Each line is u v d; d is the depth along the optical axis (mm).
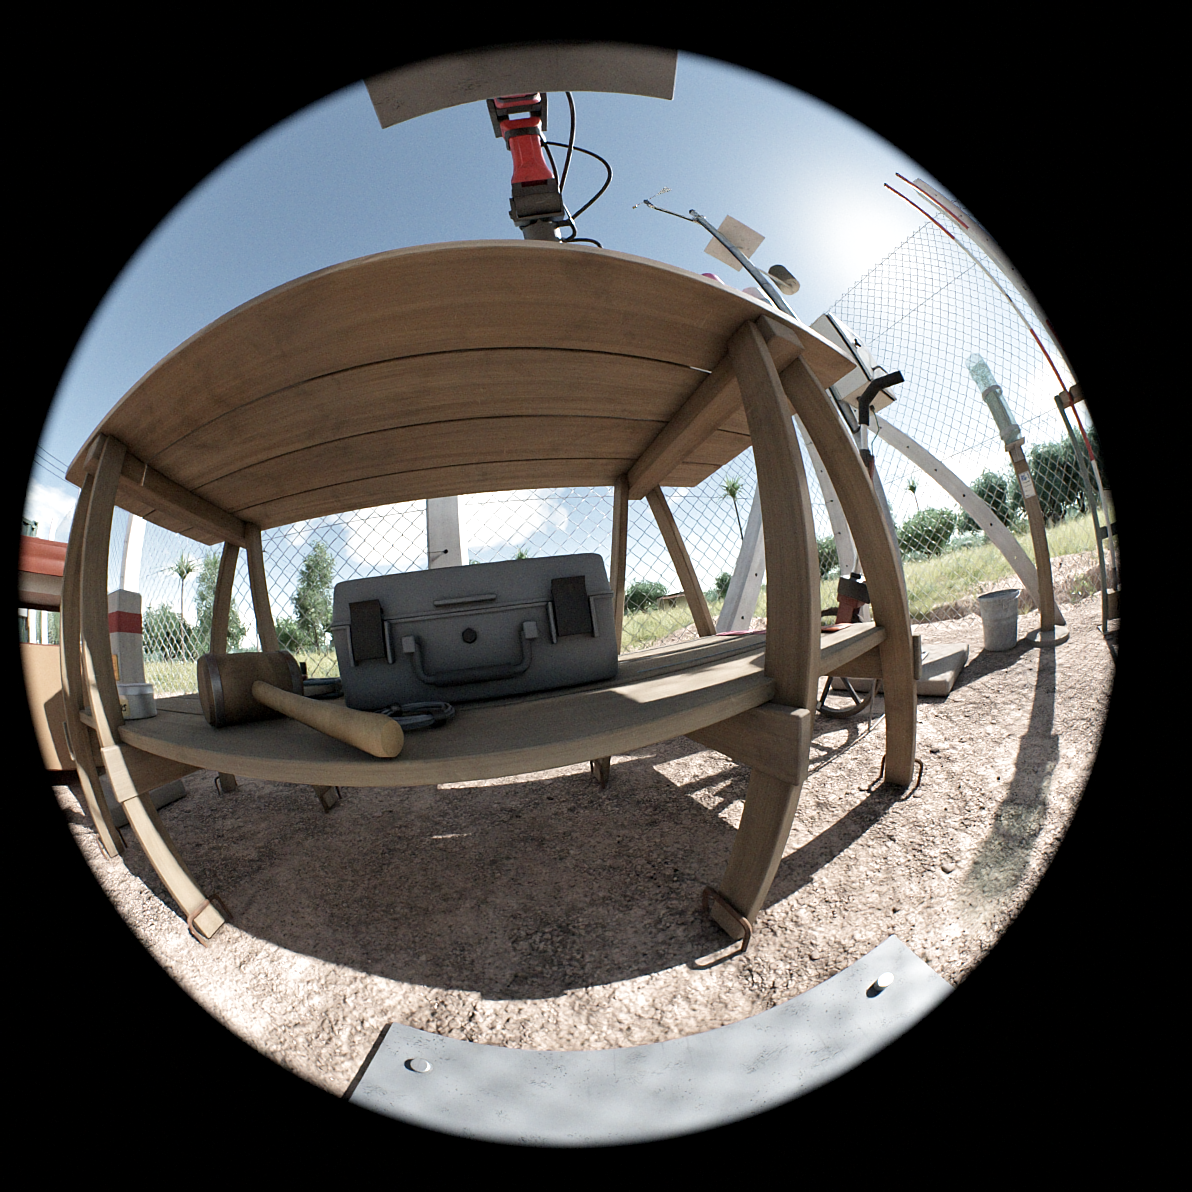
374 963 156
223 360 166
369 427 436
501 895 333
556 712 301
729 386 397
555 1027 106
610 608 433
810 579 239
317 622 27454
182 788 318
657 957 192
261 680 271
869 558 332
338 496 627
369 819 526
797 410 358
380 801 619
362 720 192
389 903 281
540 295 268
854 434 807
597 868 387
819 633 235
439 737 247
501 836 500
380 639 347
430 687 369
